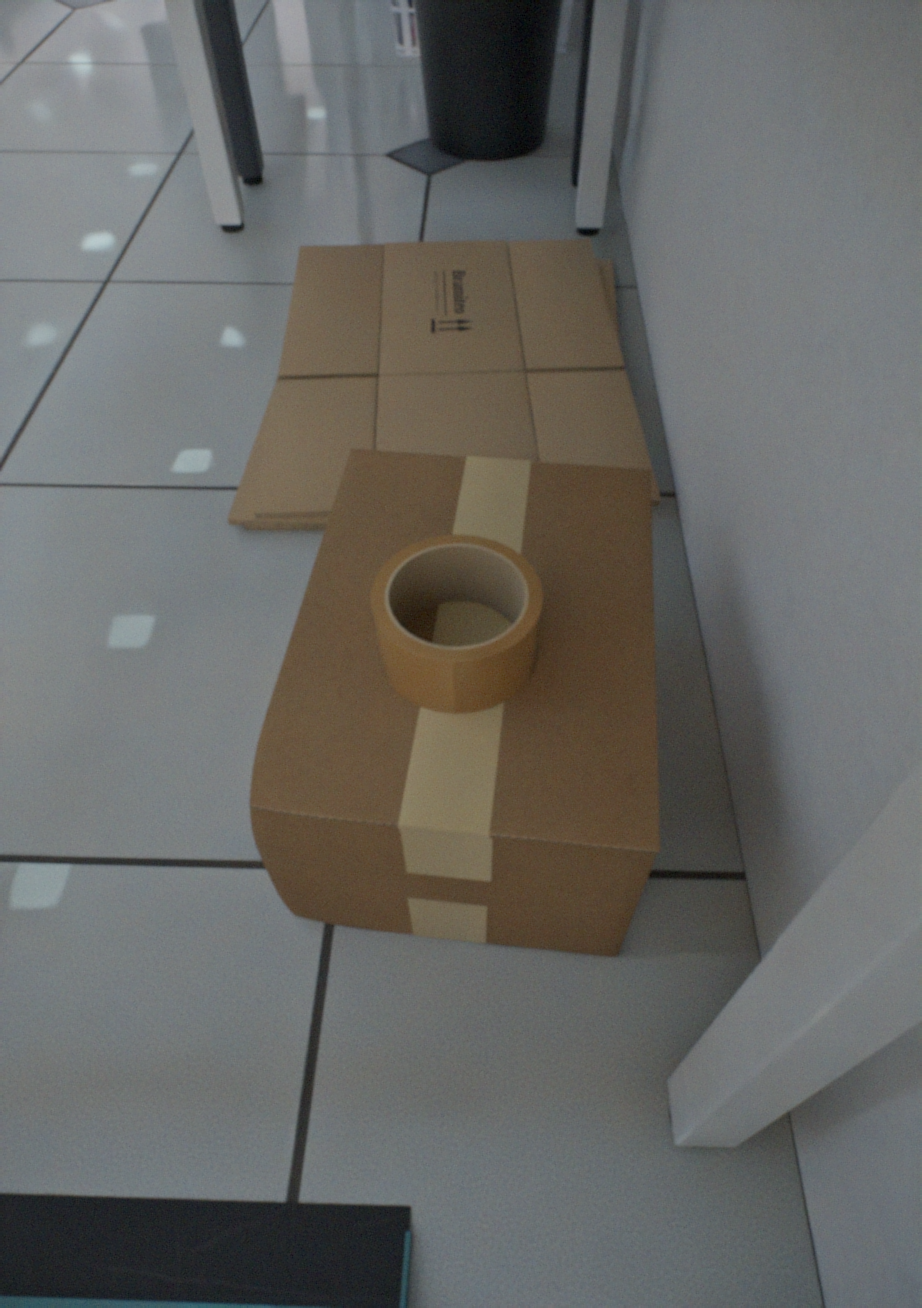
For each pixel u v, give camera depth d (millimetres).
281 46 1646
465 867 464
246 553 783
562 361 932
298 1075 508
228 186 1121
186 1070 510
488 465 610
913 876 214
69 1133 489
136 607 742
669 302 879
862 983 246
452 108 1265
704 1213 464
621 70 1256
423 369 923
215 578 764
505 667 455
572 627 515
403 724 471
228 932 562
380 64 1582
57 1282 440
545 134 1378
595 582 538
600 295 1018
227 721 667
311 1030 525
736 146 643
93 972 546
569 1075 507
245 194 1246
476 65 1205
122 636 722
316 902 531
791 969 298
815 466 474
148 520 811
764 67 579
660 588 754
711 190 715
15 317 1038
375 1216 462
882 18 401
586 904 486
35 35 1690
